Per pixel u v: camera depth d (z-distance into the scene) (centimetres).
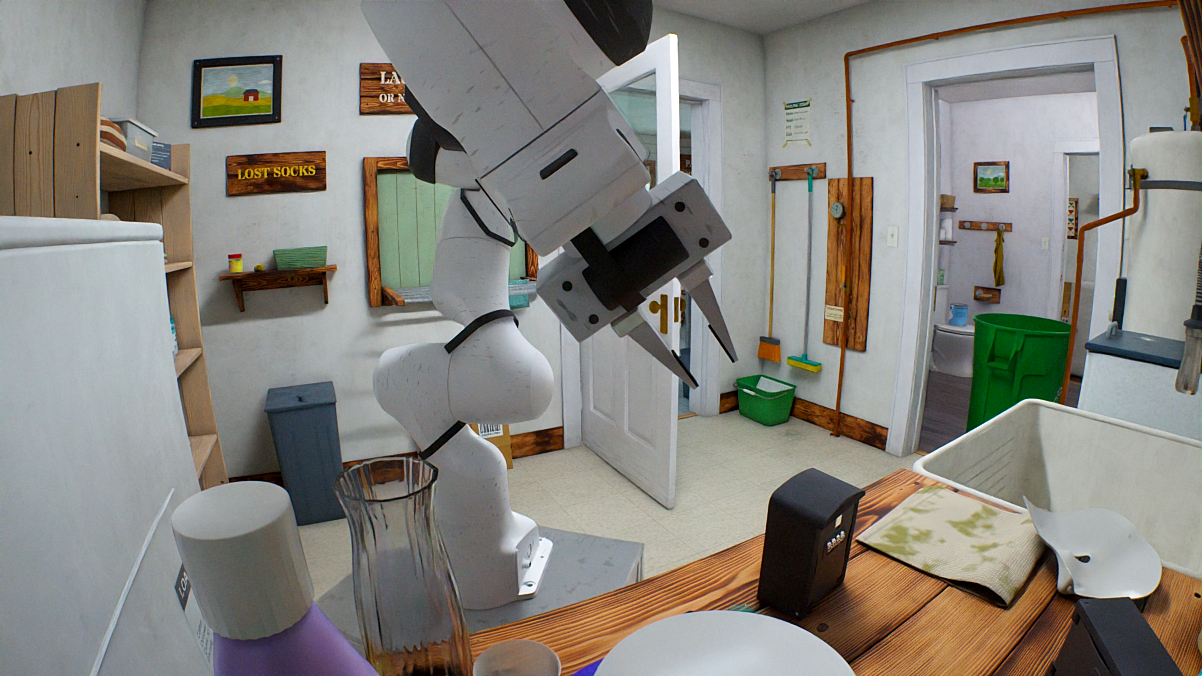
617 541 92.1
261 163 211.1
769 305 363.0
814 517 43.0
